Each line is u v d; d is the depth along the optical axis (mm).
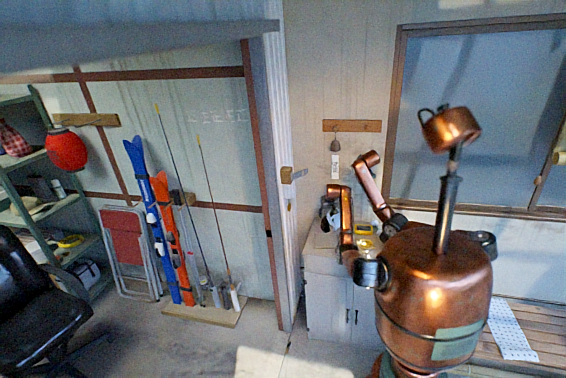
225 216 2205
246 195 2057
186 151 2004
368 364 2033
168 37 635
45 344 1739
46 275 2109
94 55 474
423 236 1158
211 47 1617
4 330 1859
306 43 1592
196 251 2486
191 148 1981
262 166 1611
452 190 944
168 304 2577
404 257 1058
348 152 1834
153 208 2158
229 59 1624
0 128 2039
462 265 995
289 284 2118
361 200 1976
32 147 2262
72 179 2358
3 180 1916
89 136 2162
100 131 2108
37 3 451
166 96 1837
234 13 1048
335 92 1678
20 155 2068
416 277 990
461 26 1410
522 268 1918
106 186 2378
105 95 1950
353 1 1447
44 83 2031
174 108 1864
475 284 962
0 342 1764
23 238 2656
